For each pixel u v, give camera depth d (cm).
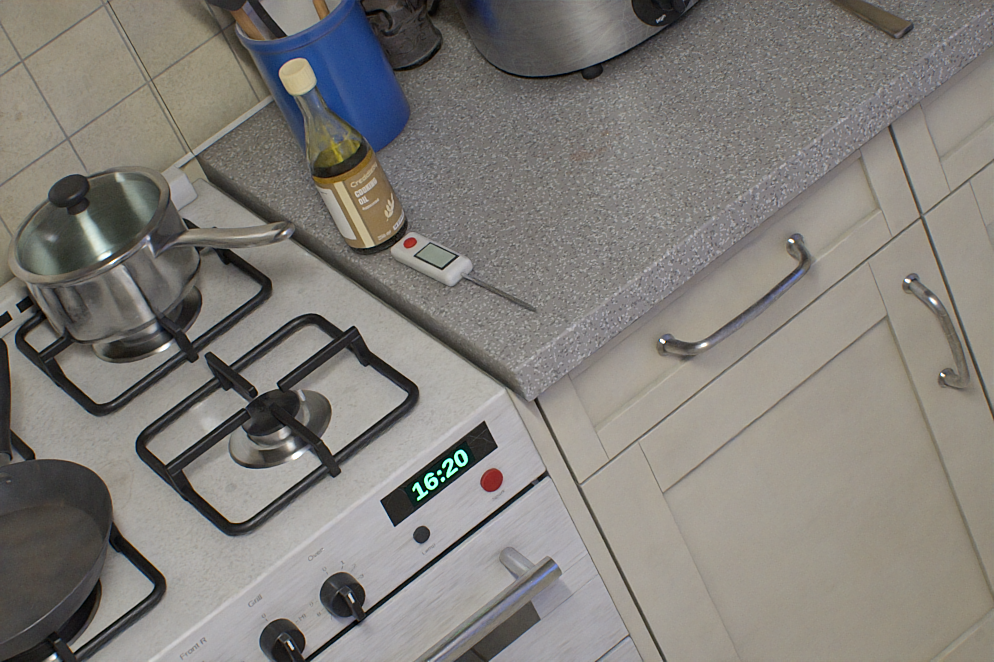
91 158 283.3
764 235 259.3
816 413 271.5
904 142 263.5
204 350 266.3
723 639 274.8
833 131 252.6
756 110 258.7
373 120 275.2
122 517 251.3
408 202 268.4
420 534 245.1
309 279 268.8
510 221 259.8
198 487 250.5
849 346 270.6
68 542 243.4
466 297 253.4
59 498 247.9
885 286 269.1
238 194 285.1
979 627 295.2
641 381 257.6
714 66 266.7
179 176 285.3
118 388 266.8
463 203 264.9
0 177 278.5
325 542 240.3
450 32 289.3
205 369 263.9
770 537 274.3
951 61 257.3
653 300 248.3
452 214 264.2
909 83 255.5
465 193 266.0
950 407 280.3
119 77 281.6
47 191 281.9
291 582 239.8
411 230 264.7
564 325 244.9
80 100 280.2
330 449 247.6
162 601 240.2
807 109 255.8
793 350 265.6
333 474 243.9
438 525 246.4
